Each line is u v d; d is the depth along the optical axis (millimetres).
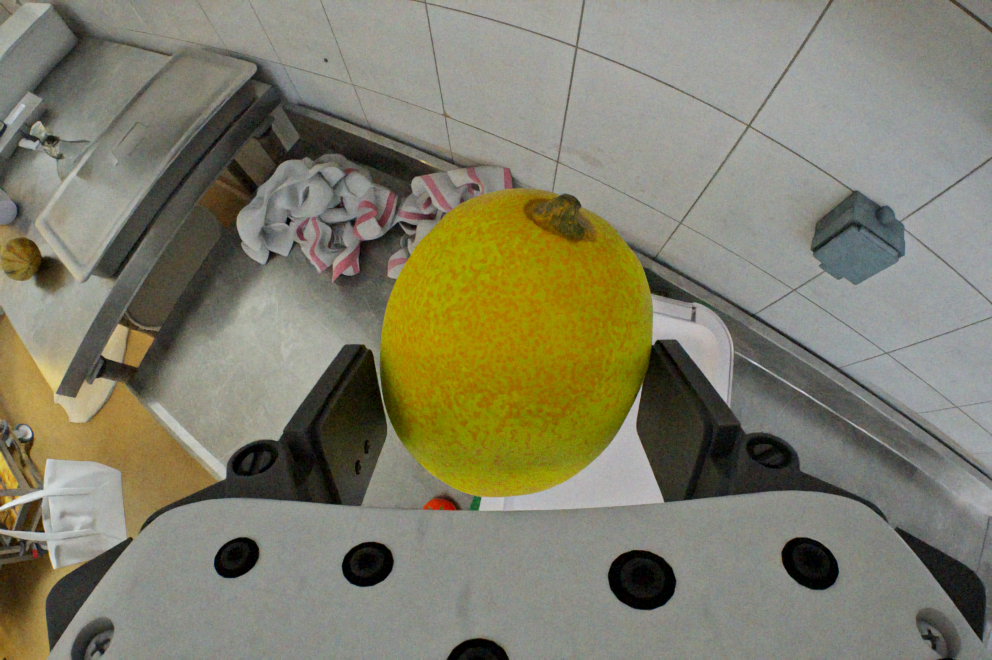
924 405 515
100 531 1244
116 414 1523
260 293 719
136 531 1375
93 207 553
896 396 549
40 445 1461
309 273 729
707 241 541
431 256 86
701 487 76
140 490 1429
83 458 1455
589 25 344
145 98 630
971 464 539
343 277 725
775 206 415
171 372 675
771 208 421
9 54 663
